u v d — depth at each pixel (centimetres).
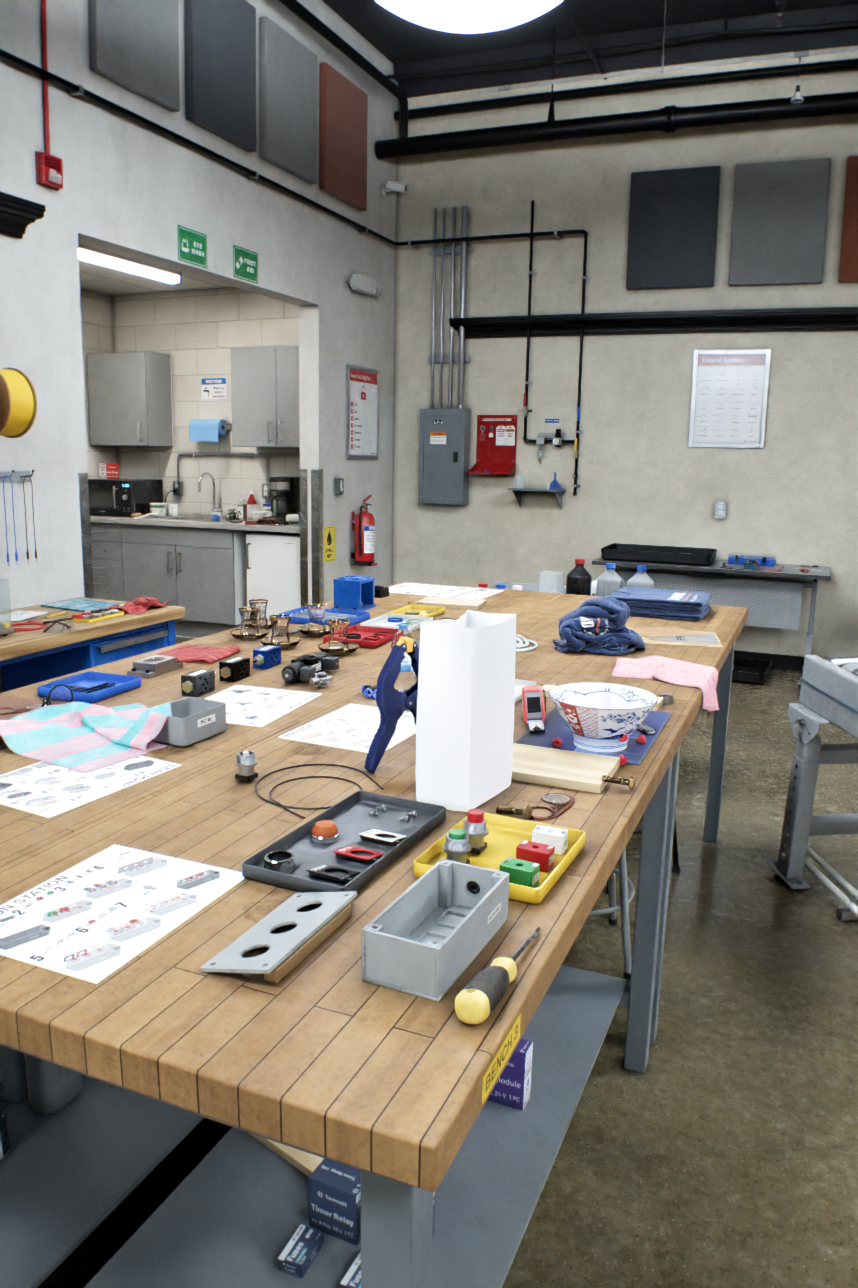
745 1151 193.3
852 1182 184.3
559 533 703.1
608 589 372.8
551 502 701.2
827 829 316.8
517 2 310.1
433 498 724.6
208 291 723.9
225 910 108.0
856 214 585.4
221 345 728.0
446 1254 141.7
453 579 742.6
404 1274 79.2
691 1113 205.1
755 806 393.0
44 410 408.3
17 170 380.1
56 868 117.6
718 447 647.4
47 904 108.0
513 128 624.7
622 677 228.7
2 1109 157.5
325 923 101.6
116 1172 156.4
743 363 631.9
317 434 631.9
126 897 110.4
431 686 139.0
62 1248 140.2
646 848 208.7
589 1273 162.7
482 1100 81.3
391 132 685.3
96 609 397.4
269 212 551.8
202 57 472.6
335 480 657.1
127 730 176.2
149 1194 178.5
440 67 664.8
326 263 618.5
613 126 600.6
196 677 201.2
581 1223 174.1
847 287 599.6
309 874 117.1
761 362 627.4
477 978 89.7
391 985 92.7
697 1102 208.7
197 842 126.8
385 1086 78.1
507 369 695.7
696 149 618.8
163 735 168.6
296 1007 89.2
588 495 689.6
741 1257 166.2
